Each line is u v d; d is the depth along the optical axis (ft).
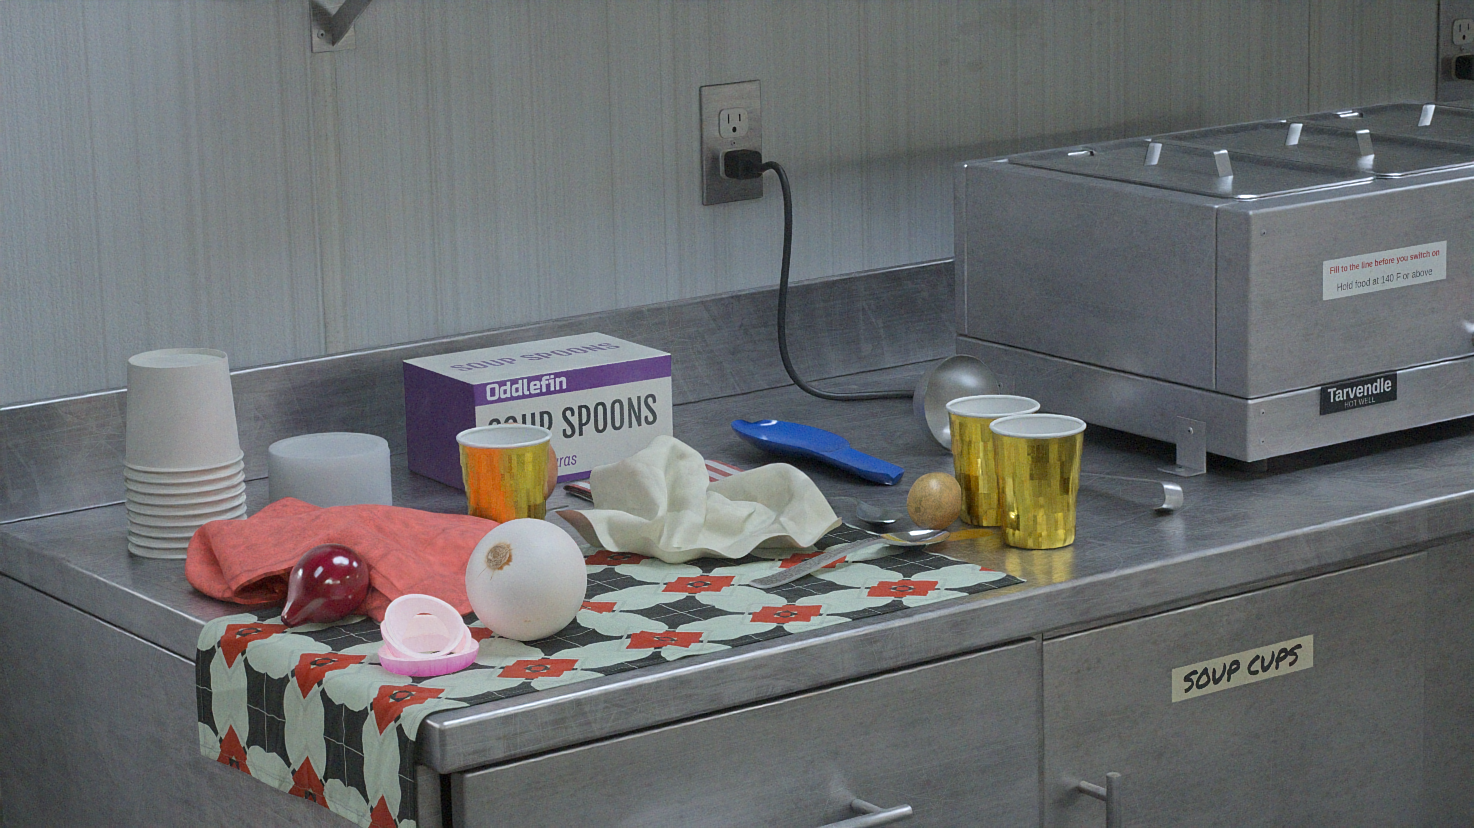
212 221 10.438
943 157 11.984
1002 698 9.202
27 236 10.108
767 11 11.469
